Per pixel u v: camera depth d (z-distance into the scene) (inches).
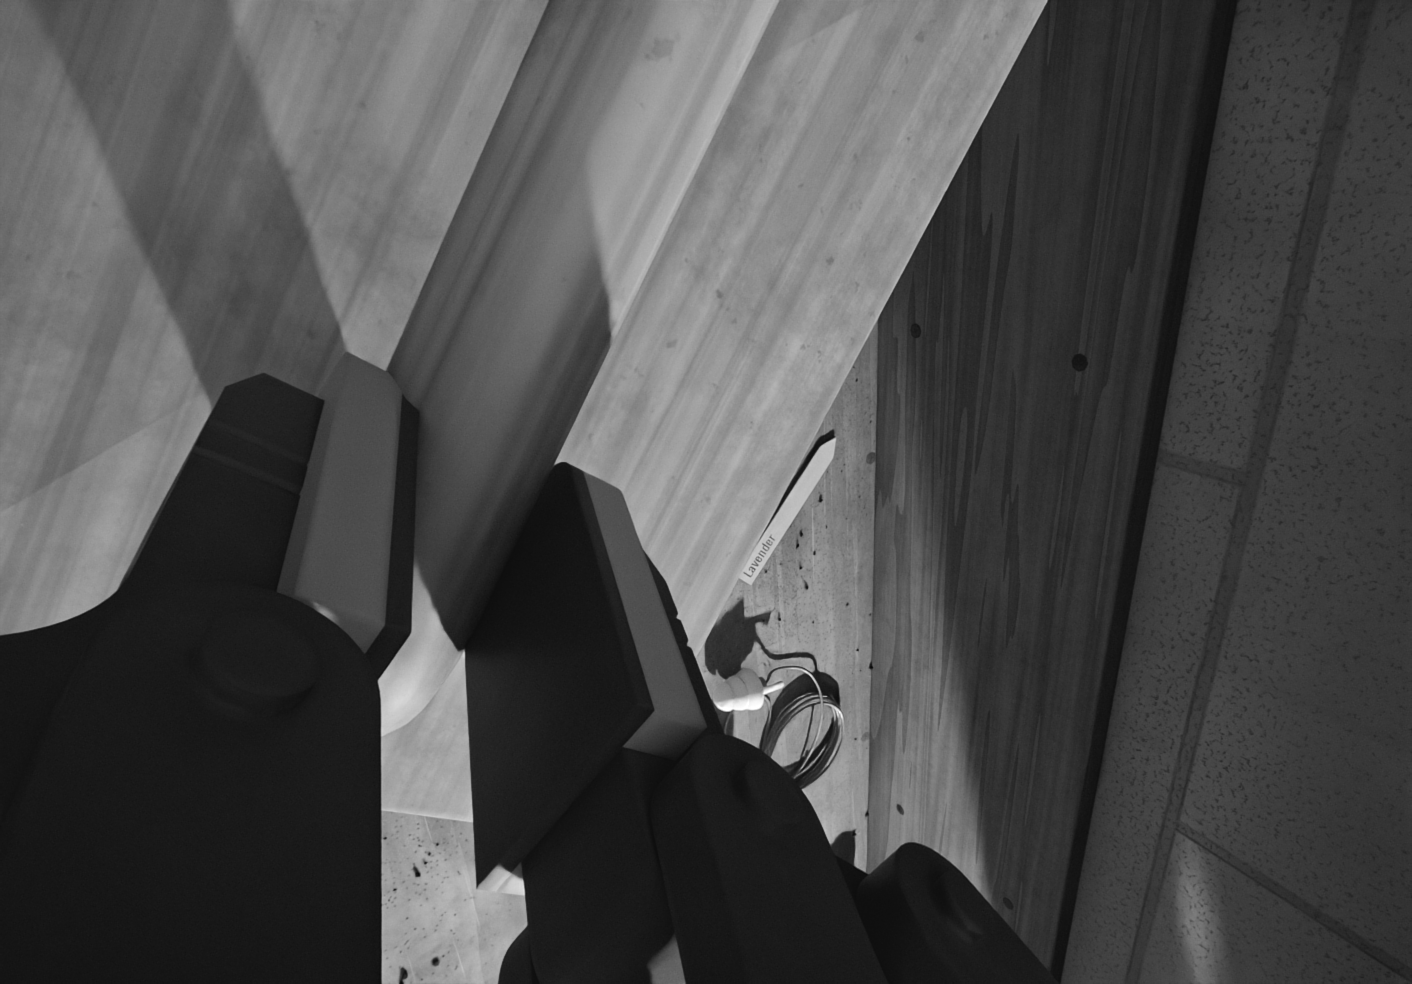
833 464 21.89
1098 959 21.67
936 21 4.78
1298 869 16.06
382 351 4.20
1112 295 15.20
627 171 2.56
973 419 19.11
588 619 2.52
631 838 2.01
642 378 4.85
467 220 2.61
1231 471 15.10
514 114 2.55
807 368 5.30
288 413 2.41
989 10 4.90
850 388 21.33
